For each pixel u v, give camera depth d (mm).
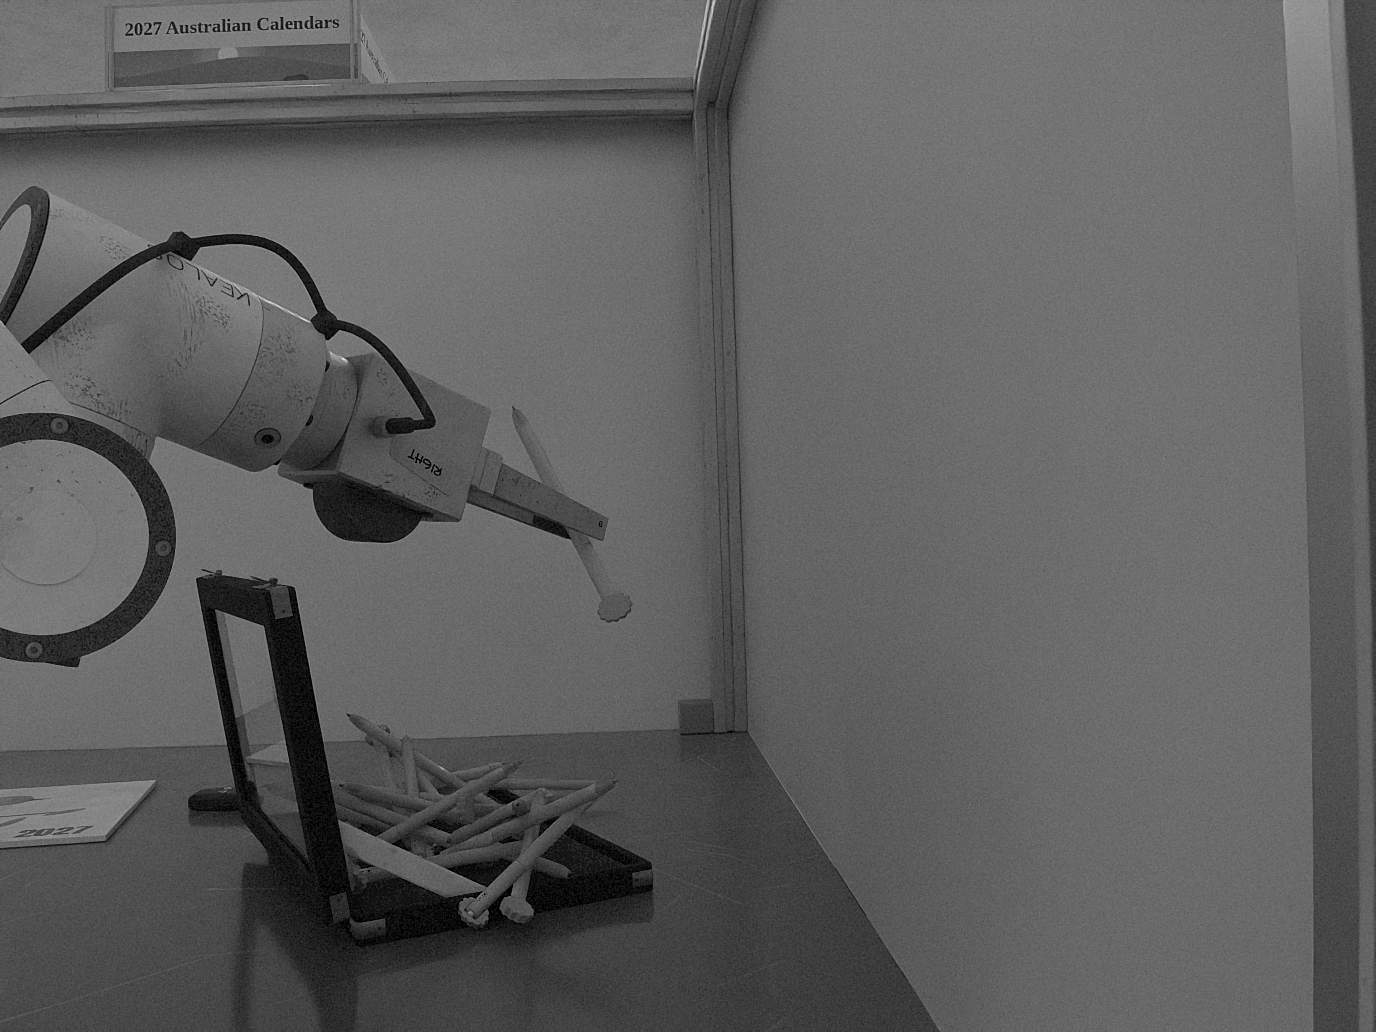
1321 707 183
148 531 386
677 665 1444
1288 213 256
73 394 471
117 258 483
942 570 546
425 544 1428
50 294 461
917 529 589
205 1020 606
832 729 844
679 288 1444
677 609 1444
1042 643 419
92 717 1408
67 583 373
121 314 481
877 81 639
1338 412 176
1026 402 428
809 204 868
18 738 1403
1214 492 294
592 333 1438
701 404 1445
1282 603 264
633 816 1020
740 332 1354
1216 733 296
